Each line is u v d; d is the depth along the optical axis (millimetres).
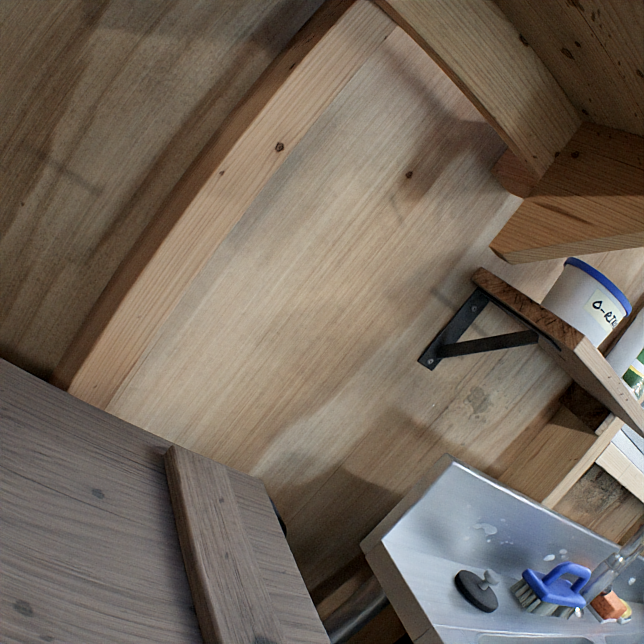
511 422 750
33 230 425
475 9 359
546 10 322
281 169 480
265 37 421
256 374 567
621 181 376
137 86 404
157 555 211
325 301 557
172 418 556
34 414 229
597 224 378
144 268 391
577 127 437
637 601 1171
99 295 472
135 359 419
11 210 410
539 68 398
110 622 161
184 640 177
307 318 559
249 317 535
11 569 148
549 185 434
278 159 388
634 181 366
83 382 411
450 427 707
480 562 691
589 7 279
